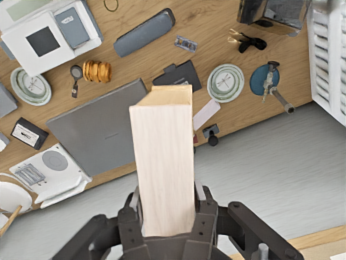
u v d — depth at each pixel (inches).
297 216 15.39
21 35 15.79
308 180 17.06
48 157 24.85
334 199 15.15
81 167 25.68
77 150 24.19
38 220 30.16
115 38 18.62
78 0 15.72
